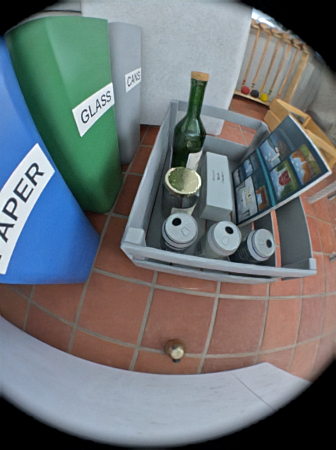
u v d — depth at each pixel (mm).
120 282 326
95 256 357
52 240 178
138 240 166
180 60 293
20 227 118
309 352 165
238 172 420
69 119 151
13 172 96
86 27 77
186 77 342
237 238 238
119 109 302
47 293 306
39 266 154
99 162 267
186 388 155
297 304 258
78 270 270
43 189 143
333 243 325
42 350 195
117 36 141
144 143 550
